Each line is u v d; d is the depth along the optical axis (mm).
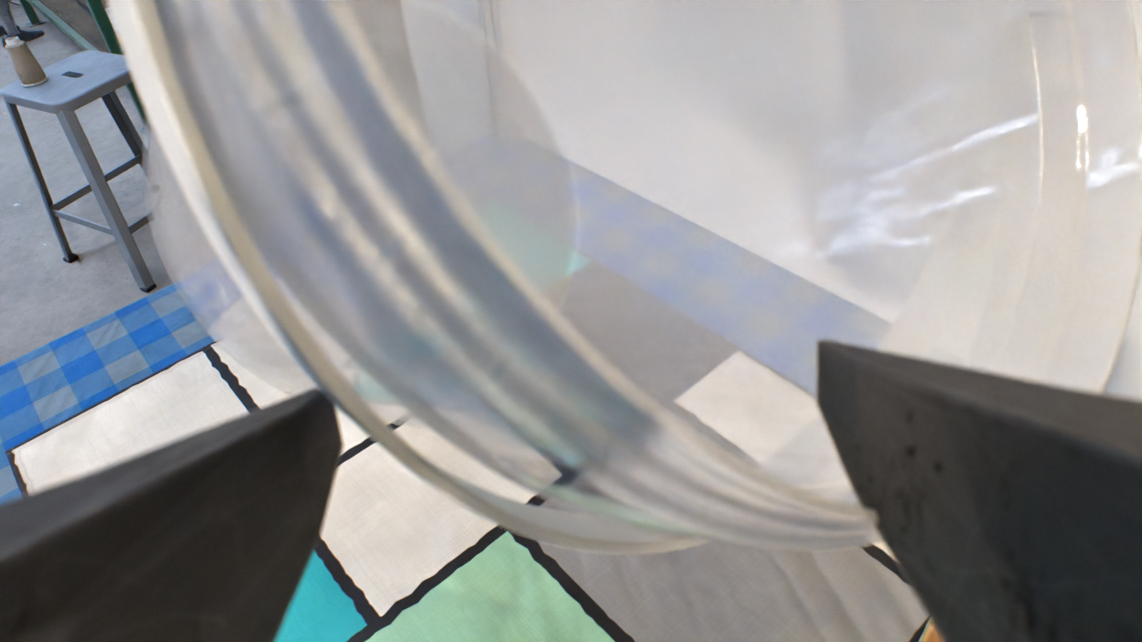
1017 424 65
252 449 86
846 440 99
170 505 72
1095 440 57
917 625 456
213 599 78
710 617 470
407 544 527
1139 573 54
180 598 73
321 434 104
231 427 89
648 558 505
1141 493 53
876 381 88
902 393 83
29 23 3918
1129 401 66
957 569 77
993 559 71
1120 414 63
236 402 644
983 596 73
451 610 487
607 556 508
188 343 709
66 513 63
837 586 479
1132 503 54
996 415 68
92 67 1926
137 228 1993
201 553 76
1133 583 55
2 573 54
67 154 2721
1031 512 65
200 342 709
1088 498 58
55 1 3509
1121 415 62
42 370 696
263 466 88
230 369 676
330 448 107
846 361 96
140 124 2863
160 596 70
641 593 486
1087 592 60
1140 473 53
